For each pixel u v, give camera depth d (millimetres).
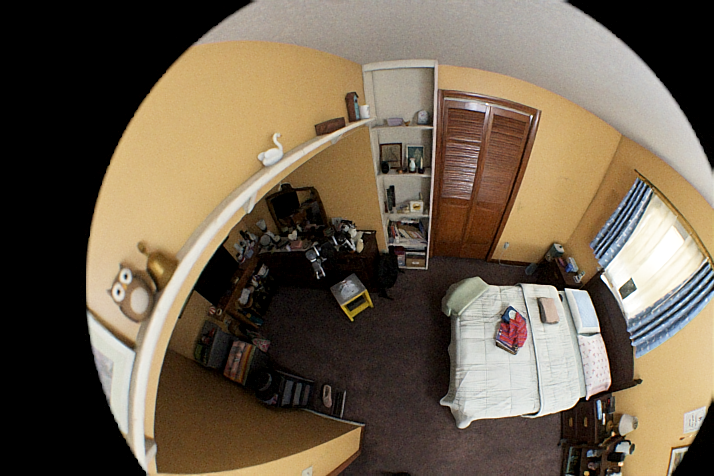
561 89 571
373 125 1290
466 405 1283
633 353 895
